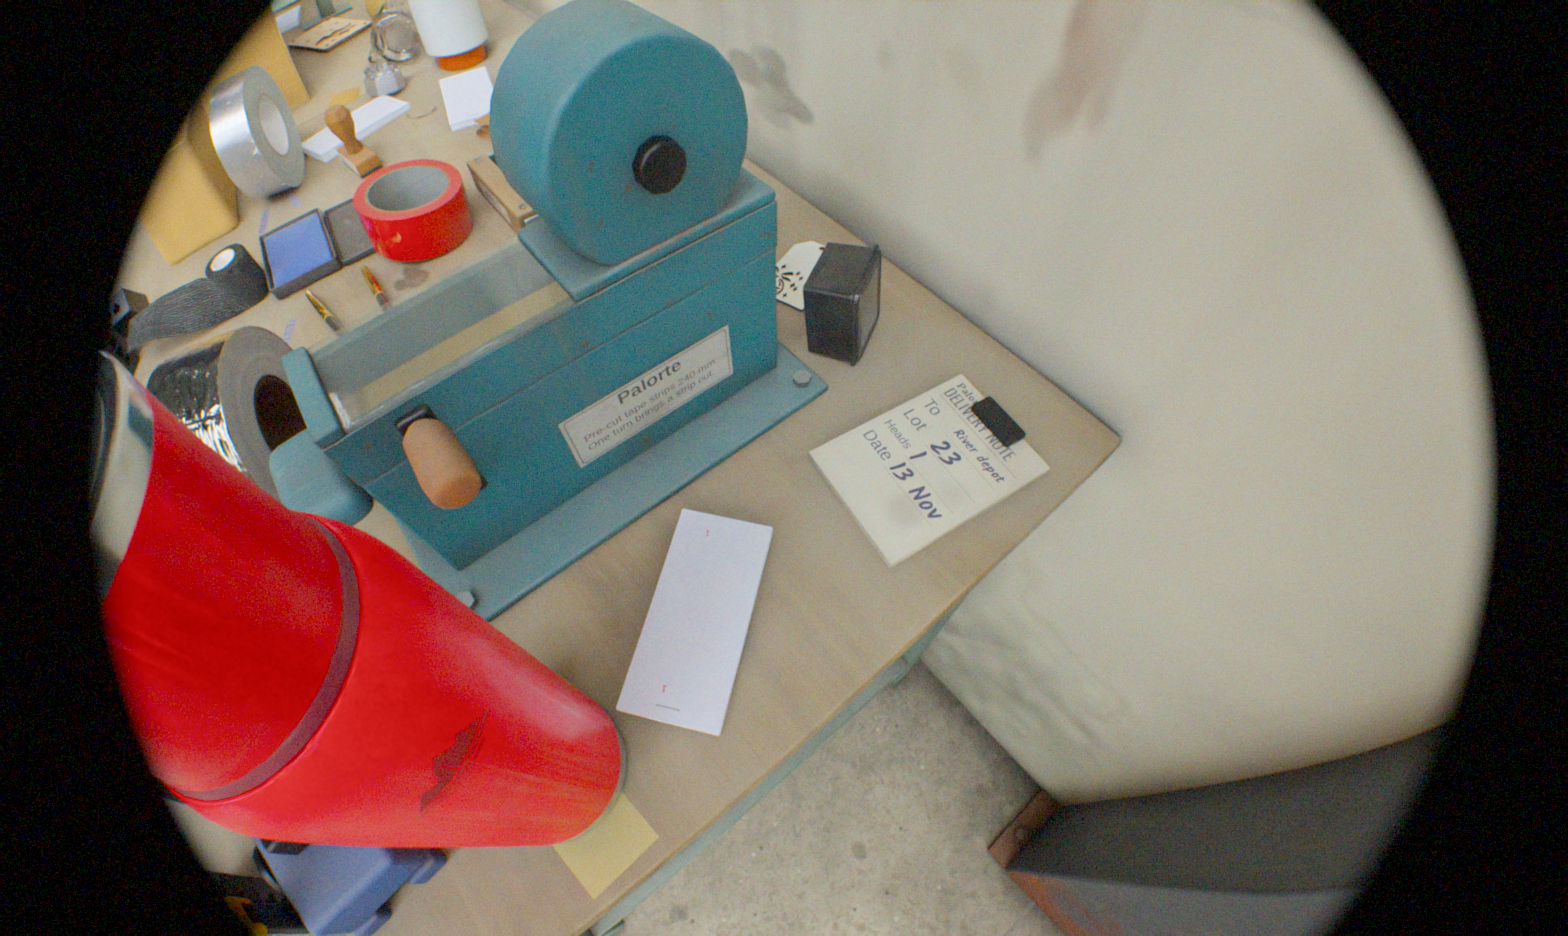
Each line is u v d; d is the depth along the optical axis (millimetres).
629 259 323
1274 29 248
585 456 405
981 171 447
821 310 463
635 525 428
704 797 341
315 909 253
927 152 476
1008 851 981
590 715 292
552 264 320
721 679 367
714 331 407
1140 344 424
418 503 332
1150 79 315
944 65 415
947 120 443
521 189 287
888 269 565
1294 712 483
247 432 338
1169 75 306
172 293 495
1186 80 300
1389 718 399
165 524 82
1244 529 435
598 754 290
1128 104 334
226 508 98
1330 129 256
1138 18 299
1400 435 307
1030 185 421
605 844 326
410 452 259
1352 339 305
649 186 290
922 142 474
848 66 484
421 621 150
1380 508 339
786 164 625
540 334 313
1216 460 425
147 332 479
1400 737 396
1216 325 370
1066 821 922
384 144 681
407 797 149
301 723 115
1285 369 348
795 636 389
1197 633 535
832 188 592
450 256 571
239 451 326
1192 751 634
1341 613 399
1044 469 448
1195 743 622
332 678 121
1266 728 521
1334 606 401
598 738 294
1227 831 525
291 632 110
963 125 434
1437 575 322
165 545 82
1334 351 317
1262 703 510
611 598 400
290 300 543
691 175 311
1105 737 770
